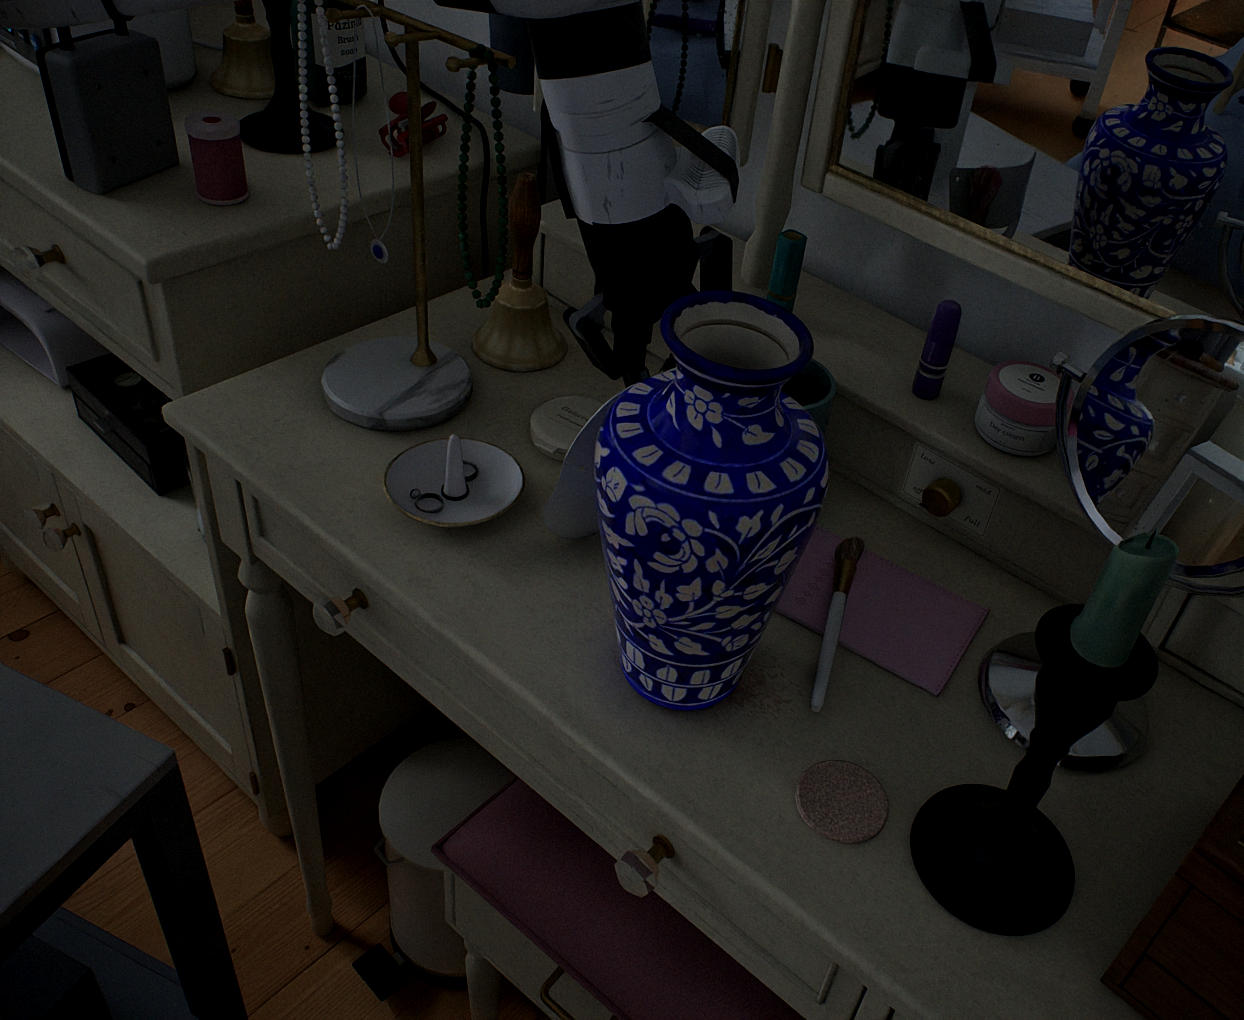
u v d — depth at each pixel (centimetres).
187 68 107.7
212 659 119.4
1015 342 91.2
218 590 108.8
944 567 82.5
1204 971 52.7
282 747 107.8
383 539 76.0
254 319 95.7
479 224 111.7
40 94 103.5
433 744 124.2
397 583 73.0
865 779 65.9
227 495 87.6
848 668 73.1
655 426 57.2
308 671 124.1
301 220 93.2
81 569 136.3
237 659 114.2
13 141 95.6
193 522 121.5
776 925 64.5
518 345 93.6
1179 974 53.9
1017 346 91.2
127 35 89.2
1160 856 65.2
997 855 60.4
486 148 106.8
